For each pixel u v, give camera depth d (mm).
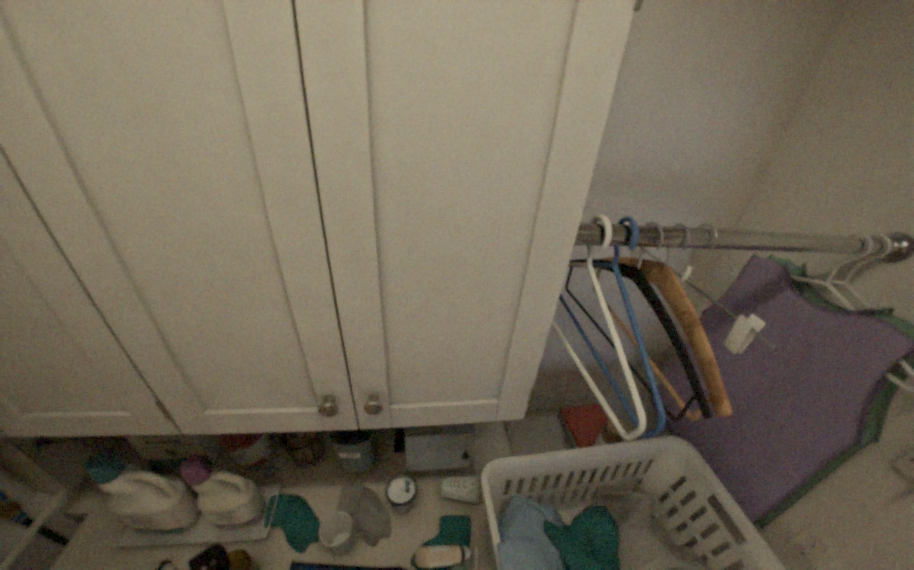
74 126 274
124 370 430
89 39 242
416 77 296
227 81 275
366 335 449
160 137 291
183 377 454
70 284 350
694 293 1006
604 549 715
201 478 695
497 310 463
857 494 605
